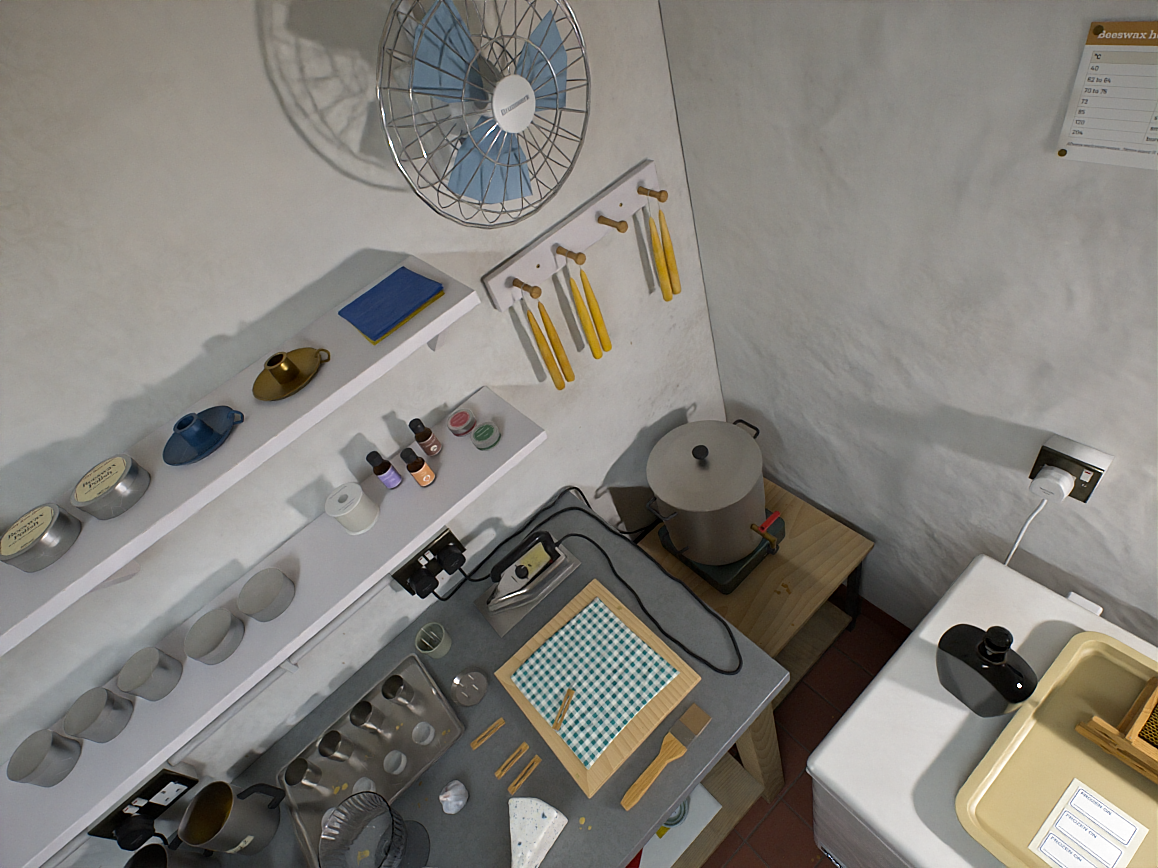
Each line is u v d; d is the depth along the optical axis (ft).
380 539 3.305
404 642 4.391
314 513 3.556
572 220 3.665
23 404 2.470
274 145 2.601
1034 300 2.904
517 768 3.603
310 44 2.516
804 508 5.527
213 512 3.176
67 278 2.374
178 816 3.965
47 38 2.054
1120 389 2.870
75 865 3.641
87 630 3.045
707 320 5.067
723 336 5.081
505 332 3.821
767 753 4.569
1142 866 2.701
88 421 2.639
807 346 4.362
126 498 2.443
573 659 3.887
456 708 3.954
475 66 2.451
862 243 3.435
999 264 2.920
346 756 3.908
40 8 2.014
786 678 3.518
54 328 2.420
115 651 3.186
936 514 4.491
